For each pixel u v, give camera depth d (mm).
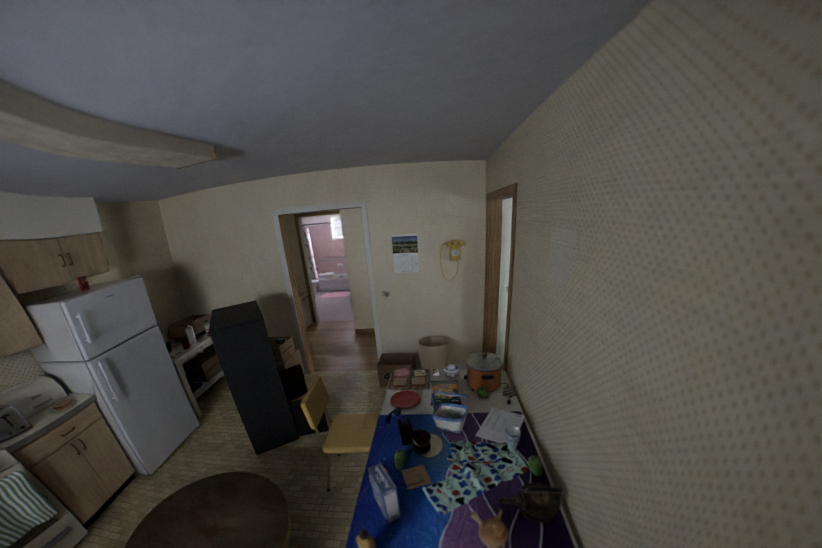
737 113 383
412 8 580
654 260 665
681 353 592
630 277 769
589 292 1008
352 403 3249
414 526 1146
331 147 1977
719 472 475
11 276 1437
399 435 1651
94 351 1747
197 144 1336
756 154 366
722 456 472
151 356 2297
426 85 1068
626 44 617
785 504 341
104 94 687
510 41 739
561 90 1046
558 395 1320
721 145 427
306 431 2717
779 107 324
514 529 1109
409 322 3574
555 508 1087
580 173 997
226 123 1193
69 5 446
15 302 1456
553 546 1027
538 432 1604
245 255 3256
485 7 580
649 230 673
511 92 1145
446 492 1293
